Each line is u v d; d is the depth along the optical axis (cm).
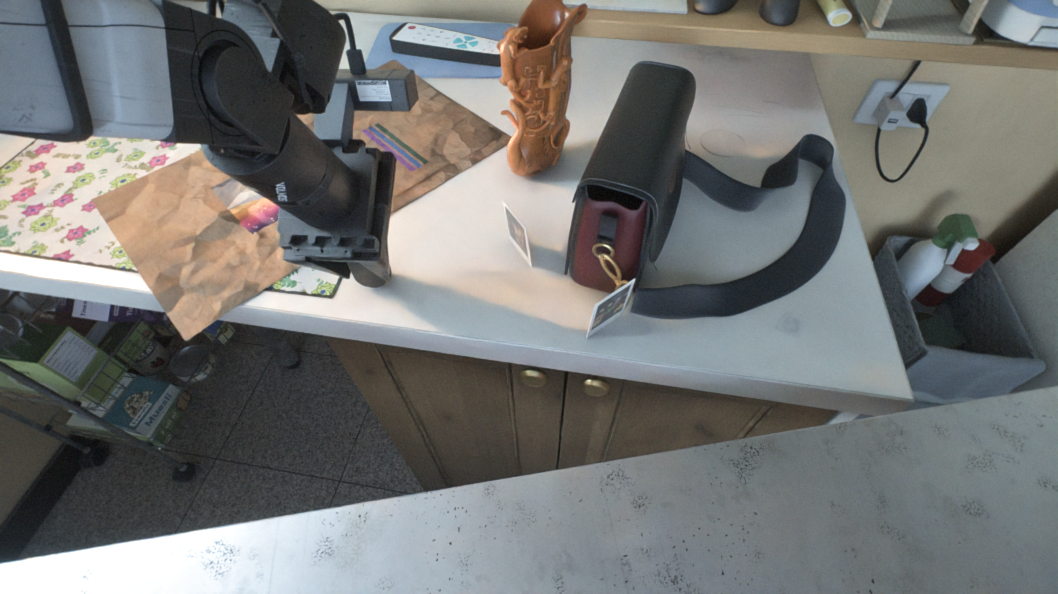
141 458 117.8
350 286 51.2
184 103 22.1
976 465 36.5
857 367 44.9
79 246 54.8
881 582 32.2
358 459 116.9
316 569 33.0
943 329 96.7
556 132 58.2
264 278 51.6
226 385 128.9
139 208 58.2
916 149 91.8
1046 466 36.4
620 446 70.8
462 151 63.6
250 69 24.7
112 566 33.3
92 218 57.4
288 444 119.3
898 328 95.0
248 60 24.5
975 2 52.1
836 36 55.0
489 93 72.0
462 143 64.6
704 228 55.4
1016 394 39.8
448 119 67.8
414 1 86.0
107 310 91.0
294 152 30.6
